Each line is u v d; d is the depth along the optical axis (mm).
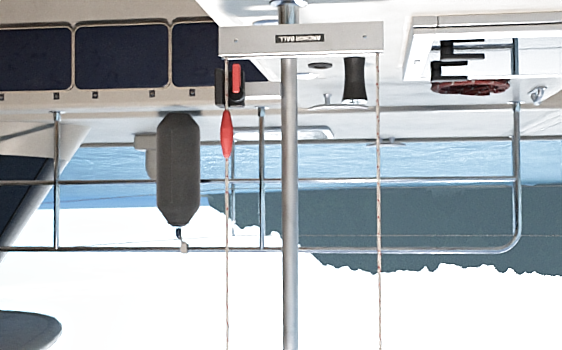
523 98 2782
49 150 3613
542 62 2014
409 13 1481
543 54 2014
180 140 2856
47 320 3950
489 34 1494
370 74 2215
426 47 1620
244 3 1397
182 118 2885
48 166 3655
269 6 1420
